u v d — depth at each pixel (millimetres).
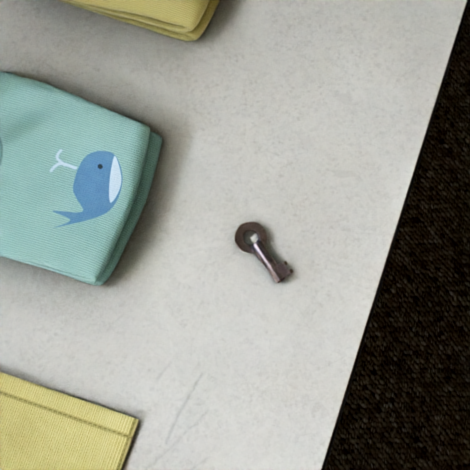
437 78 953
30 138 894
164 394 874
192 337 887
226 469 858
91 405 866
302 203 920
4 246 866
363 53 959
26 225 873
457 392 1619
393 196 922
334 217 917
